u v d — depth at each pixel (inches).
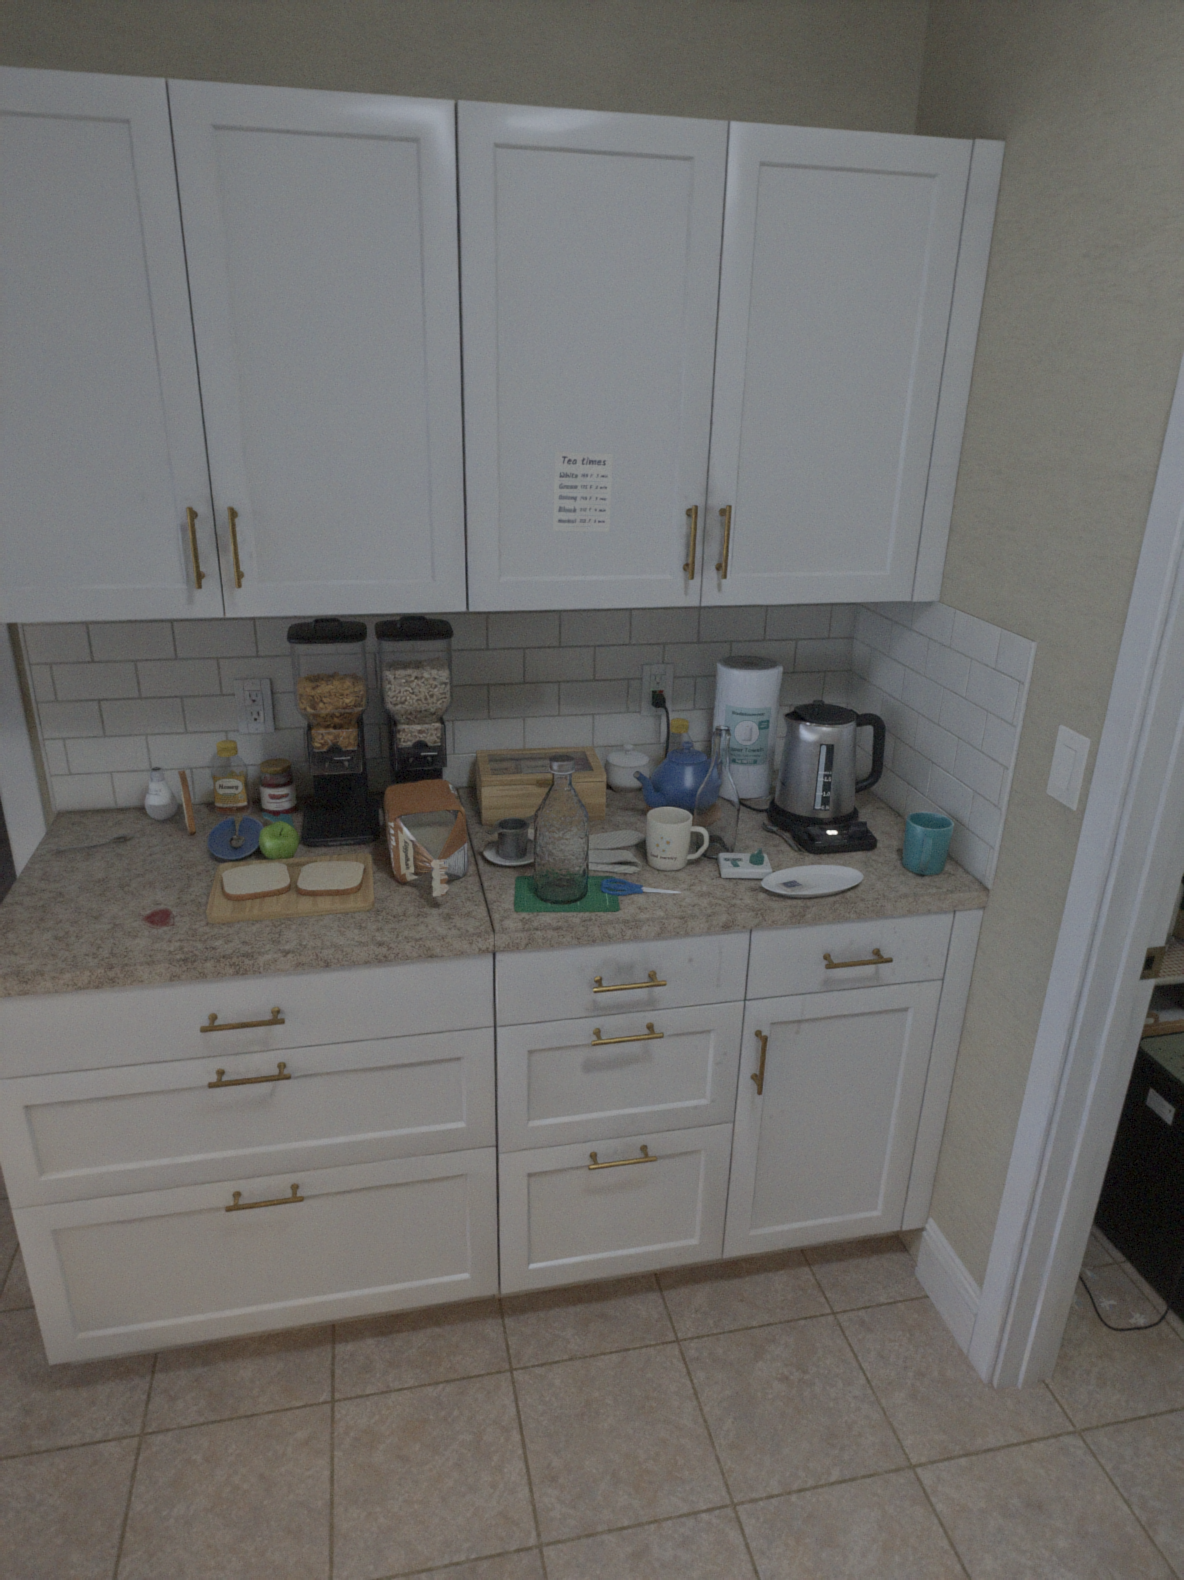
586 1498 70.23
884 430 73.97
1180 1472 72.83
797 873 75.86
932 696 80.70
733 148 64.91
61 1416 74.71
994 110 69.20
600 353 67.98
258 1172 71.12
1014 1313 75.60
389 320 64.68
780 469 73.39
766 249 67.81
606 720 90.85
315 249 62.42
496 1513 69.16
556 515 71.20
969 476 74.61
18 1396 76.05
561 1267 80.19
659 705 89.59
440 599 71.40
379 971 67.41
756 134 64.89
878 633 88.53
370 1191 74.12
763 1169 81.37
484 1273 78.84
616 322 67.49
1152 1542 68.44
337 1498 69.82
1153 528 56.84
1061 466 64.87
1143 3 56.03
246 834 80.05
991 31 68.99
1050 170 64.16
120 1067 66.05
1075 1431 75.54
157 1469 71.33
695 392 69.88
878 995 76.99
